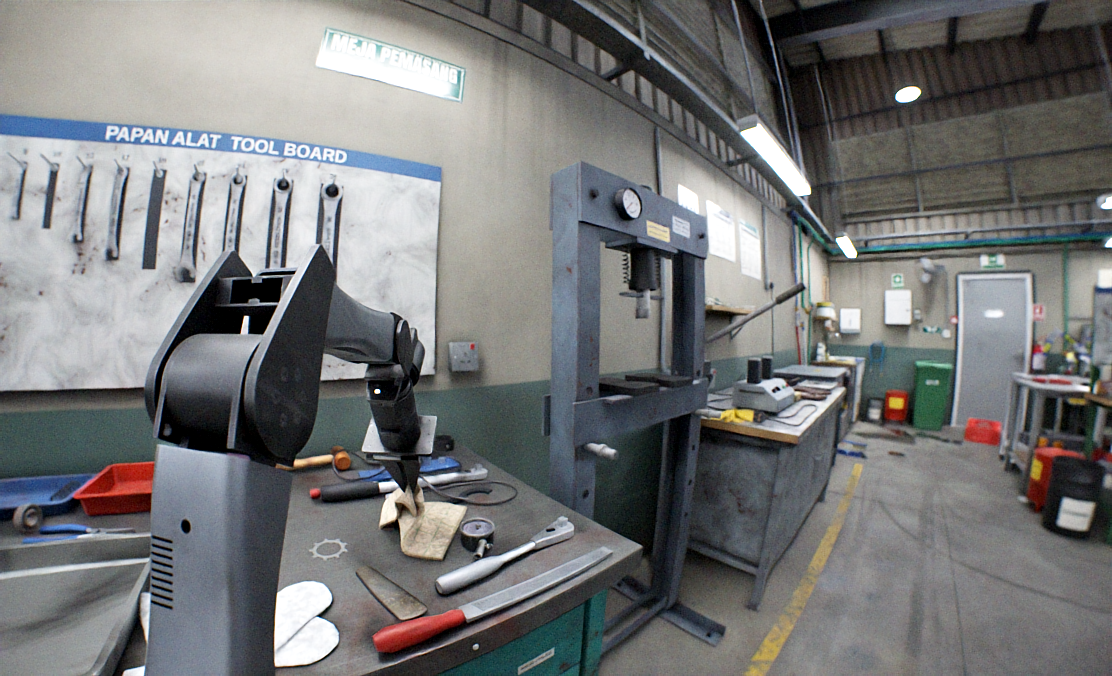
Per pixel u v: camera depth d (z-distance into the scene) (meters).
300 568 0.403
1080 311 2.032
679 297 1.340
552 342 0.966
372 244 0.918
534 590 0.407
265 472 0.145
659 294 1.745
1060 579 0.770
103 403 0.516
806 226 3.654
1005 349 2.753
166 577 0.103
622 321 1.575
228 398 0.133
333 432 0.881
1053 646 0.548
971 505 1.569
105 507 0.374
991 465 2.022
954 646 0.732
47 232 0.412
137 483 0.498
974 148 2.940
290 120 0.760
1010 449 1.842
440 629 0.325
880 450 2.902
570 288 0.908
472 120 1.098
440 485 0.743
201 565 0.108
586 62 1.758
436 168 1.017
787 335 3.199
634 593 1.472
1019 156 2.449
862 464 2.645
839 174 4.599
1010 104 2.454
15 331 0.379
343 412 0.899
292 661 0.246
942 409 3.104
